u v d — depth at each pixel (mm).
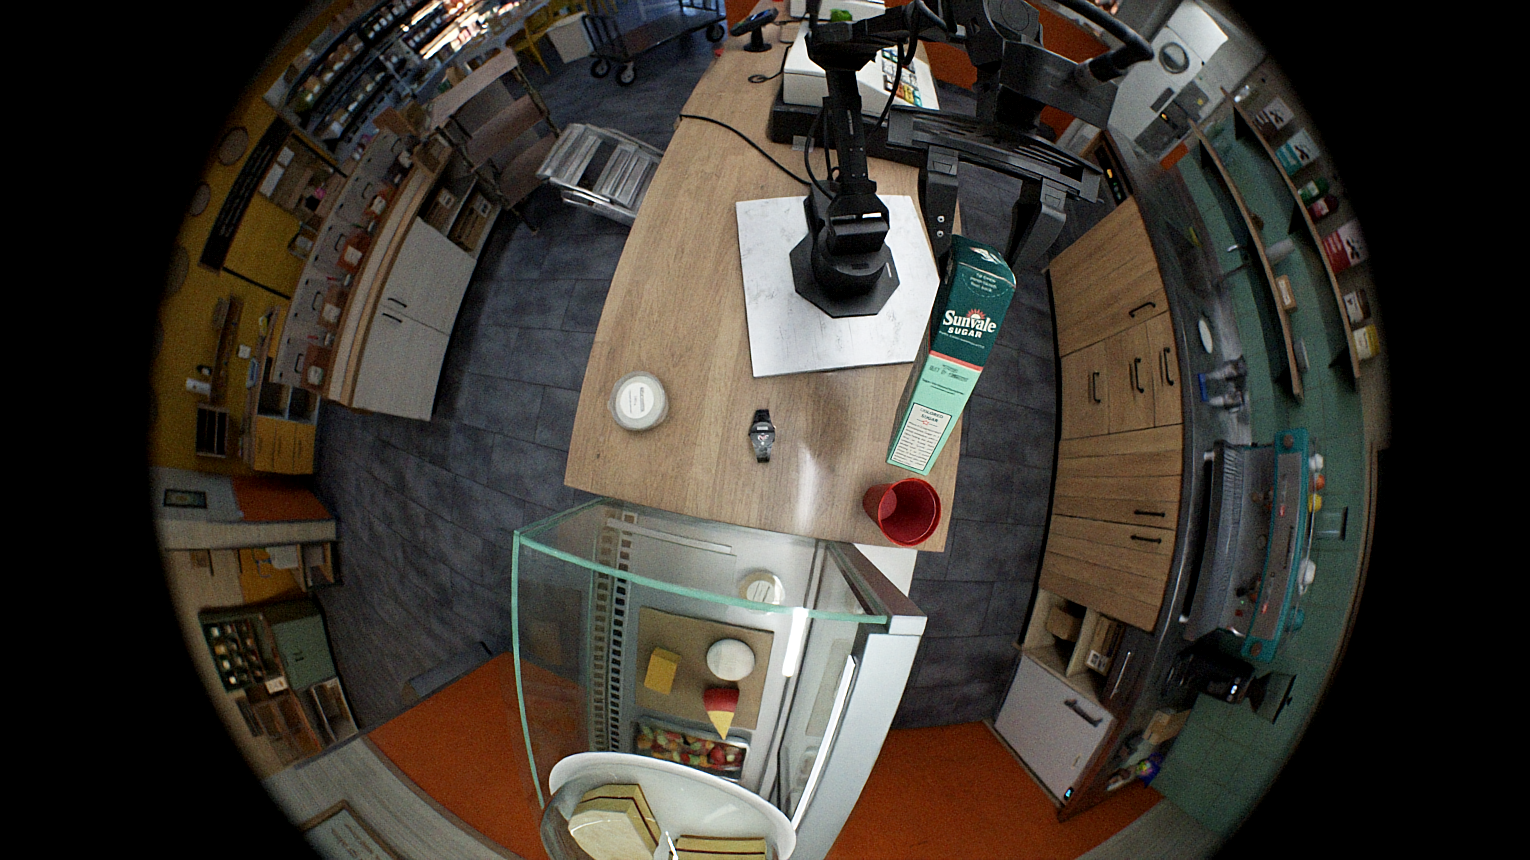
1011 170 153
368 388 1006
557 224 1710
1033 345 1564
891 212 649
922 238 640
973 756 1019
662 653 689
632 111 1838
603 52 1645
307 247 1033
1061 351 1436
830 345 613
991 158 153
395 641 1376
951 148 159
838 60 323
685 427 613
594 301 1631
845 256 548
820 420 610
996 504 1469
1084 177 132
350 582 1428
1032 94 75
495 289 1669
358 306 907
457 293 1515
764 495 596
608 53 1636
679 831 211
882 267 560
